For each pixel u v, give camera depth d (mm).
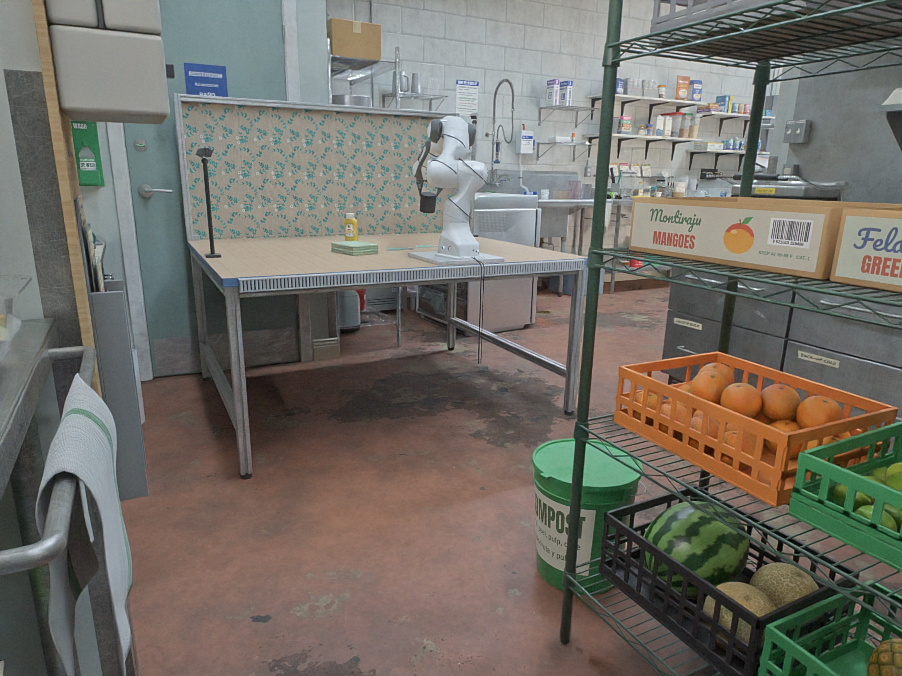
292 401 3062
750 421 1039
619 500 1587
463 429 2760
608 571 1419
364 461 2436
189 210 3110
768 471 1017
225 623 1550
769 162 3091
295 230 3405
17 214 817
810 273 919
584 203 5618
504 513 2078
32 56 783
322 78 3368
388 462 2432
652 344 4235
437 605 1628
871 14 901
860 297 788
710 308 2659
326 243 3128
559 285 5819
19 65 780
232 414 2307
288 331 3630
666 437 1218
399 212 3657
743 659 1111
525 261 2595
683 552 1288
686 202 1104
